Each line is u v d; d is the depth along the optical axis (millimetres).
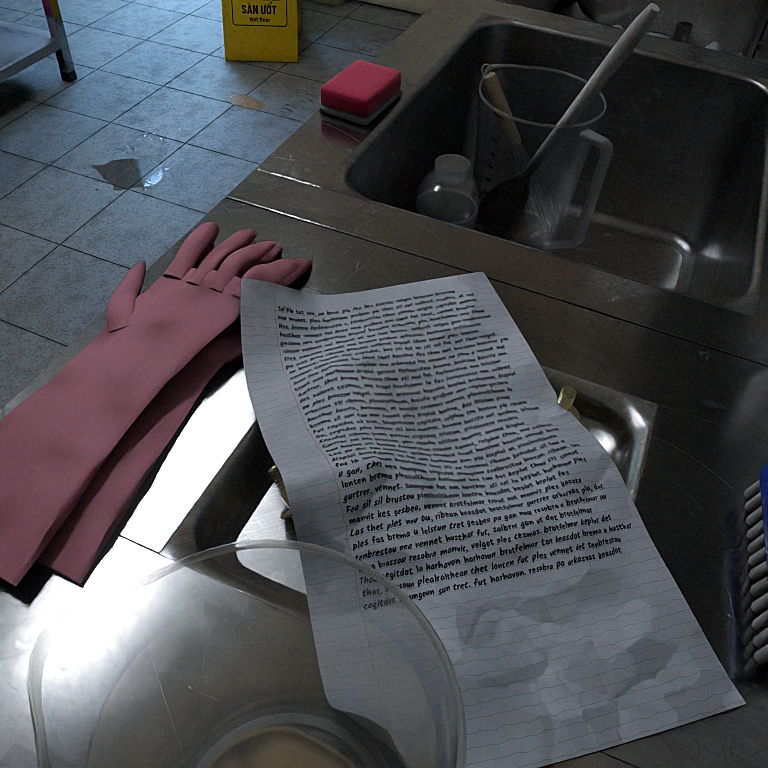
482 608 451
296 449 502
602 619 453
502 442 539
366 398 552
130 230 1999
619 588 468
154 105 2482
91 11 3017
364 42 2909
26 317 1749
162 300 592
